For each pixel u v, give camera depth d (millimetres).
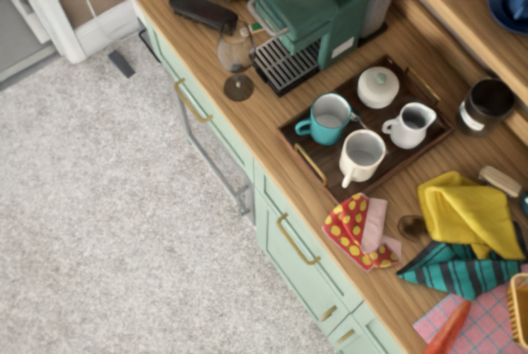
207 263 2210
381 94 1345
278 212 1547
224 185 2094
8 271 2203
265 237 1939
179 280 2189
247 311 2152
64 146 2365
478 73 1381
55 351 2110
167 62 1689
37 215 2272
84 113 2412
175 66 1639
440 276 1262
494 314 1255
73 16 2285
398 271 1285
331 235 1314
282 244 1796
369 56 1463
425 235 1315
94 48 2475
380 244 1304
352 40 1391
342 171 1346
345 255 1301
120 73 2472
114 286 2183
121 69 2461
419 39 1478
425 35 1471
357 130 1288
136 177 2322
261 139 1392
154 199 2292
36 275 2197
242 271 2199
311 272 1664
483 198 1319
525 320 1248
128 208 2280
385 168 1361
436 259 1285
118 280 2190
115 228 2255
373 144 1320
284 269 2027
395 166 1362
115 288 2181
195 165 2338
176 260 2214
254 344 2114
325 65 1414
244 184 1766
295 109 1417
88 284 2186
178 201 2289
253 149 1383
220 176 2085
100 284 2186
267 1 1221
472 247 1291
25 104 2426
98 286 2183
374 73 1362
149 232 2249
